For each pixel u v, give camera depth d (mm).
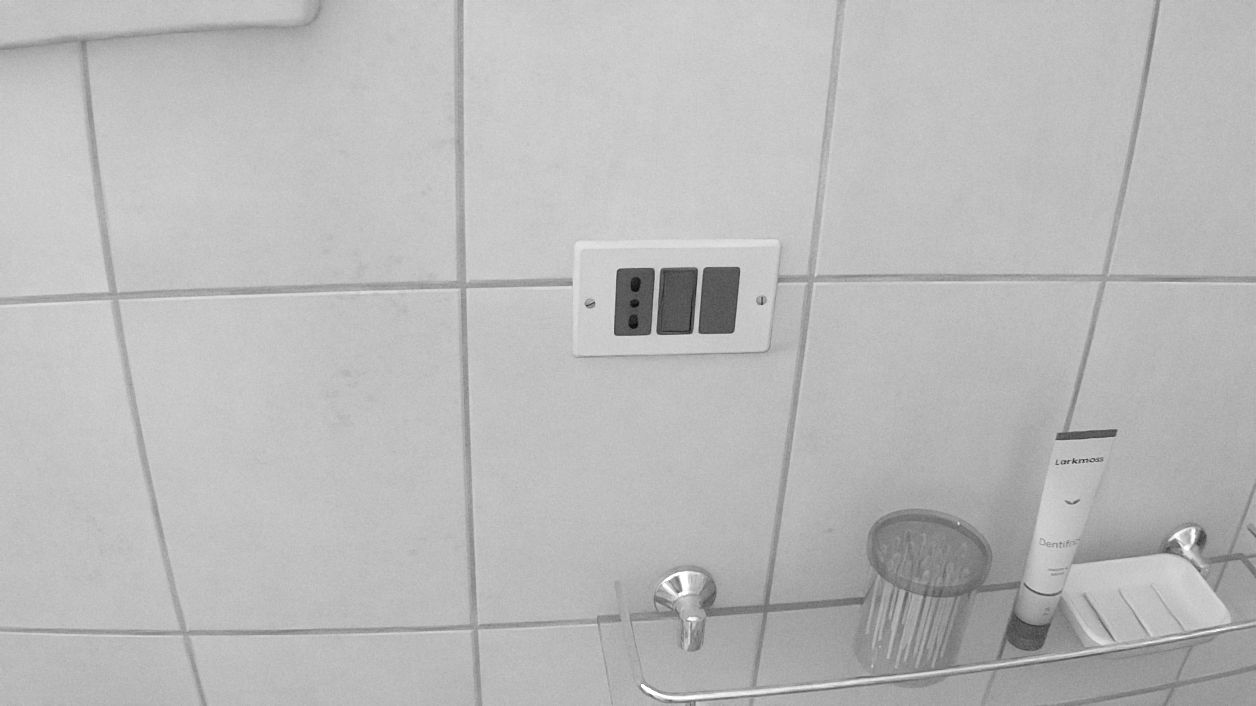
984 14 582
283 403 637
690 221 619
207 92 544
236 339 613
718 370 667
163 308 597
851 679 634
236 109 551
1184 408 739
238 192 572
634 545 722
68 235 567
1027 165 630
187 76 538
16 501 641
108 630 699
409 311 621
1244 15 599
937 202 634
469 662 752
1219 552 819
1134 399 727
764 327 652
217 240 583
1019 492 750
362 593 711
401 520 688
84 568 673
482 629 739
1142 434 743
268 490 664
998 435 723
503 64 561
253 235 585
